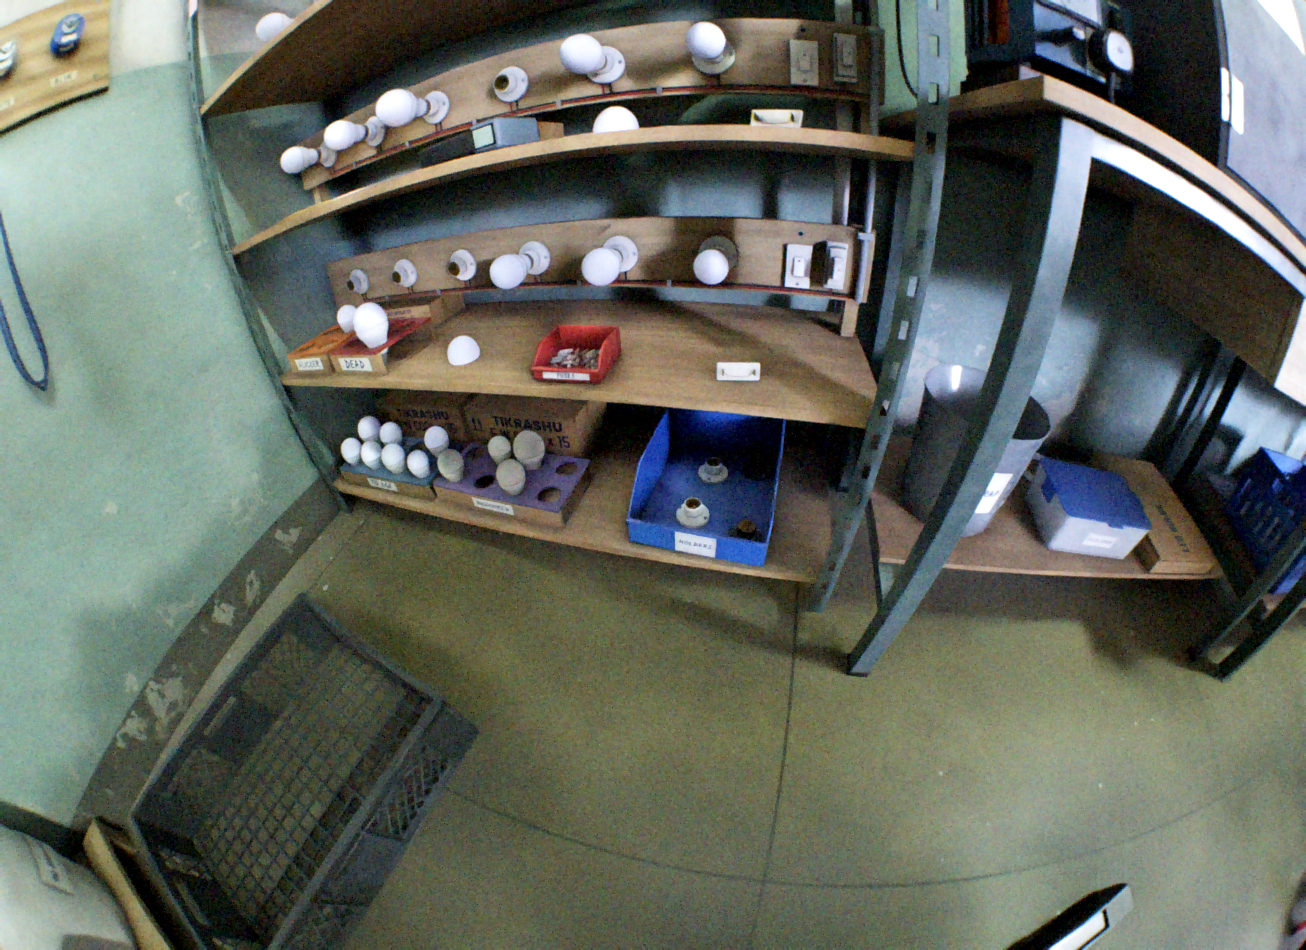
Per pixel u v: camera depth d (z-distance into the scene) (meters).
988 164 0.485
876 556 0.628
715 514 0.811
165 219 0.422
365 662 0.680
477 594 0.816
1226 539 0.420
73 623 0.293
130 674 0.397
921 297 0.380
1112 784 0.325
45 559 0.253
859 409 0.504
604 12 0.528
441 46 0.586
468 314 0.904
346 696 0.612
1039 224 0.216
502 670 0.684
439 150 0.432
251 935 0.210
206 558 0.625
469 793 0.508
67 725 0.213
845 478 0.956
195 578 0.593
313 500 0.932
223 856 0.307
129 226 0.350
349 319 0.767
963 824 0.389
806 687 0.627
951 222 0.611
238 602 0.701
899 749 0.513
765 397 0.535
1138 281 0.375
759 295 0.819
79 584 0.321
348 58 0.481
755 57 0.438
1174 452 0.589
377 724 0.578
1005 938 0.218
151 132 0.311
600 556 0.884
